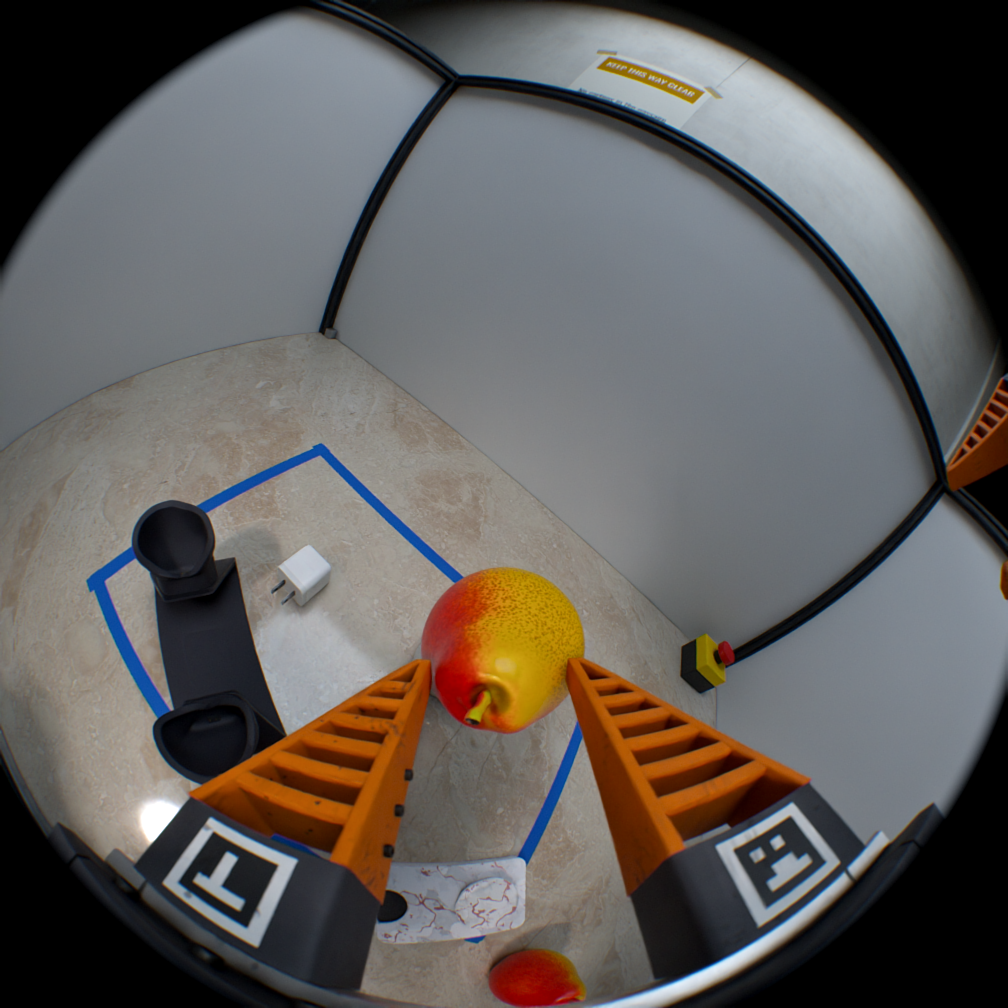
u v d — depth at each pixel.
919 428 0.132
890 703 0.107
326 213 0.307
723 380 0.301
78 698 0.061
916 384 0.108
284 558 0.246
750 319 0.245
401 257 0.396
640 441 0.391
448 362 0.460
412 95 0.167
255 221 0.228
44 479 0.093
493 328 0.404
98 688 0.081
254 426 0.309
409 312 0.443
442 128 0.237
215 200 0.150
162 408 0.239
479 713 0.069
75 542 0.112
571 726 0.279
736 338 0.267
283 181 0.202
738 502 0.356
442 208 0.329
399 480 0.380
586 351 0.367
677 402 0.344
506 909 0.113
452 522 0.382
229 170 0.126
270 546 0.245
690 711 0.372
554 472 0.472
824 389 0.226
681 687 0.397
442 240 0.359
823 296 0.169
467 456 0.485
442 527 0.368
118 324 0.154
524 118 0.198
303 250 0.338
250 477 0.271
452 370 0.464
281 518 0.267
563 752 0.255
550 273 0.333
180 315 0.241
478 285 0.379
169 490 0.207
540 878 0.152
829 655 0.256
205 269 0.224
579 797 0.225
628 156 0.193
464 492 0.427
